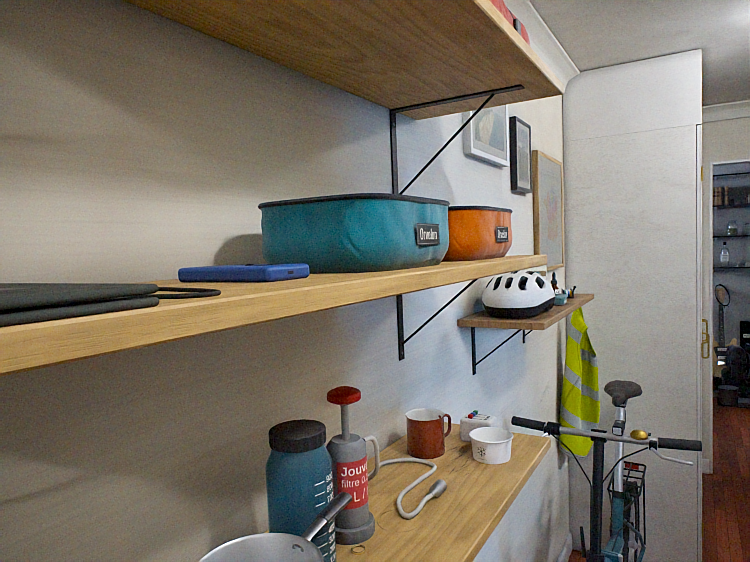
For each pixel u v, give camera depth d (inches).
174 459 26.73
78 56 22.61
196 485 27.91
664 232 97.30
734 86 117.45
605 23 80.12
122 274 24.32
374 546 30.13
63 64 22.07
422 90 40.31
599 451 64.98
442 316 55.05
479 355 64.44
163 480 26.18
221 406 29.39
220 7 25.37
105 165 23.63
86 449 22.87
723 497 129.23
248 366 31.16
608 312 103.21
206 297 14.65
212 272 21.90
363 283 19.96
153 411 25.70
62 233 22.02
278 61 32.92
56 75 21.83
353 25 28.03
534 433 86.33
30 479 20.95
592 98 101.85
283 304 16.08
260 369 32.02
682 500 99.03
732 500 127.61
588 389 100.24
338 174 39.05
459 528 31.67
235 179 30.31
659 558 101.79
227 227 29.78
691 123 93.90
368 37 29.71
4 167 20.18
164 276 26.25
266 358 32.47
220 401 29.32
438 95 41.84
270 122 32.81
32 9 21.04
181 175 27.12
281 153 33.68
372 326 43.12
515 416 71.40
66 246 22.16
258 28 27.93
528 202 83.46
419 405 50.43
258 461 31.86
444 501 35.07
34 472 21.07
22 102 20.72
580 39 86.15
